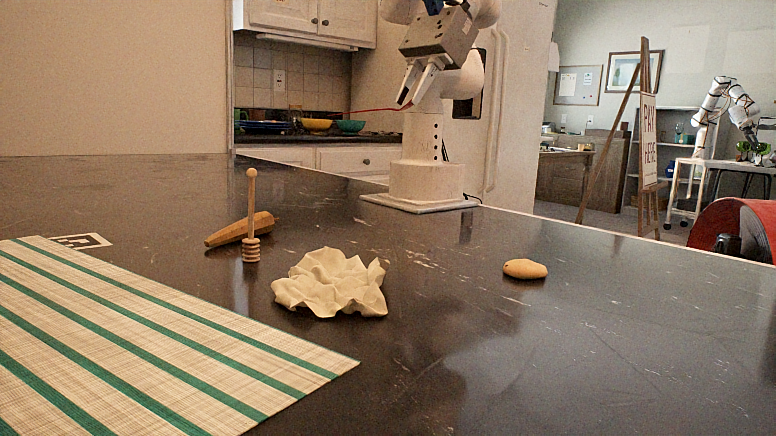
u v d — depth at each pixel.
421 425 0.311
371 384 0.354
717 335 0.468
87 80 1.565
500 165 2.968
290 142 2.251
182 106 1.765
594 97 6.455
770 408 0.350
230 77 1.842
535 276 0.596
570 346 0.429
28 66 1.463
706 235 2.440
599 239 0.823
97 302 0.466
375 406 0.328
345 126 2.538
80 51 1.540
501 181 3.003
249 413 0.311
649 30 5.910
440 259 0.664
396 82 2.795
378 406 0.328
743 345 0.449
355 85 3.058
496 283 0.581
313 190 1.156
